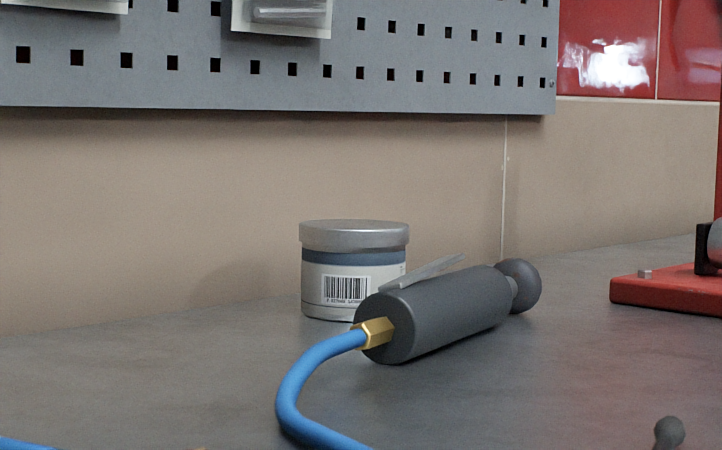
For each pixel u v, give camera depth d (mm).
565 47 1182
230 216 856
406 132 1001
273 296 896
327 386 614
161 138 801
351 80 920
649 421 560
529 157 1149
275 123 882
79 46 727
